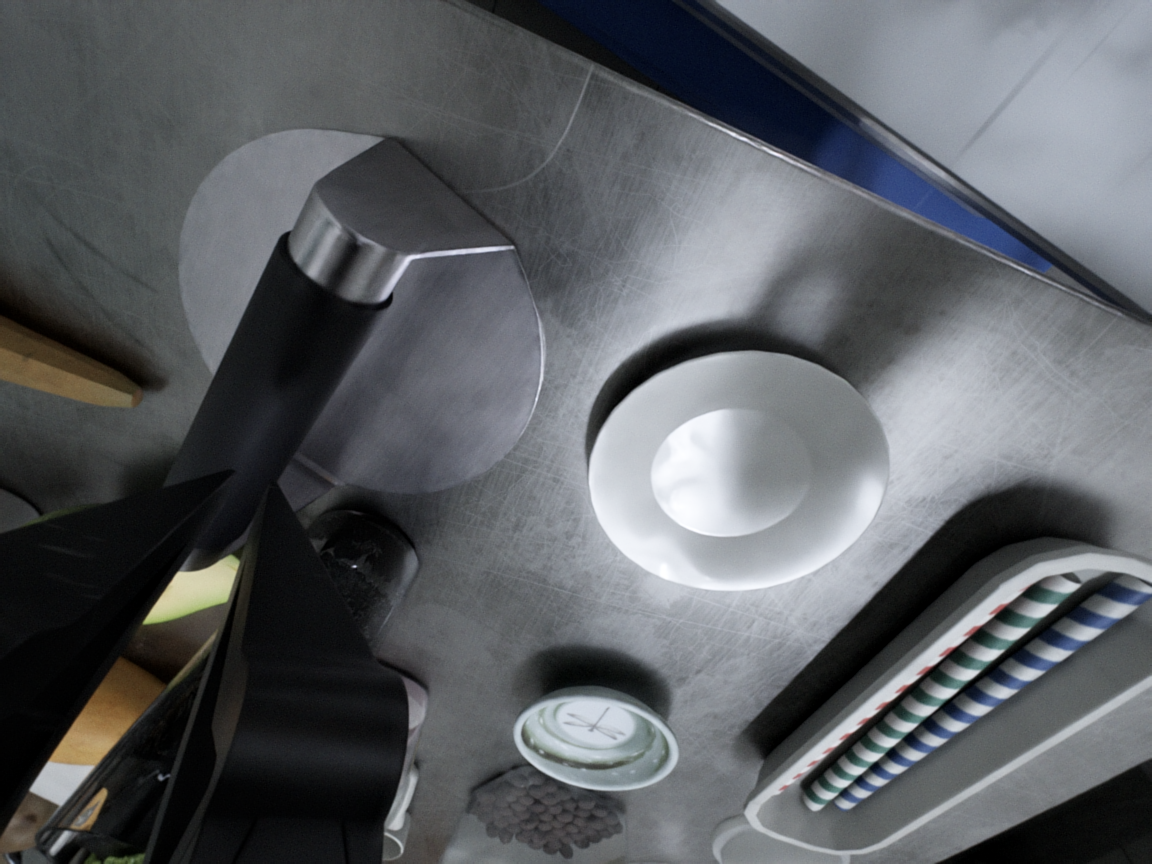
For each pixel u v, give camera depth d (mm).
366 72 161
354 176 128
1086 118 234
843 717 246
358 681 66
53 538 71
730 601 256
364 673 69
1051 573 187
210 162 181
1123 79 225
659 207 170
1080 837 1489
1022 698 244
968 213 720
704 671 285
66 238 203
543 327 196
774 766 294
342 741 60
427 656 312
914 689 261
